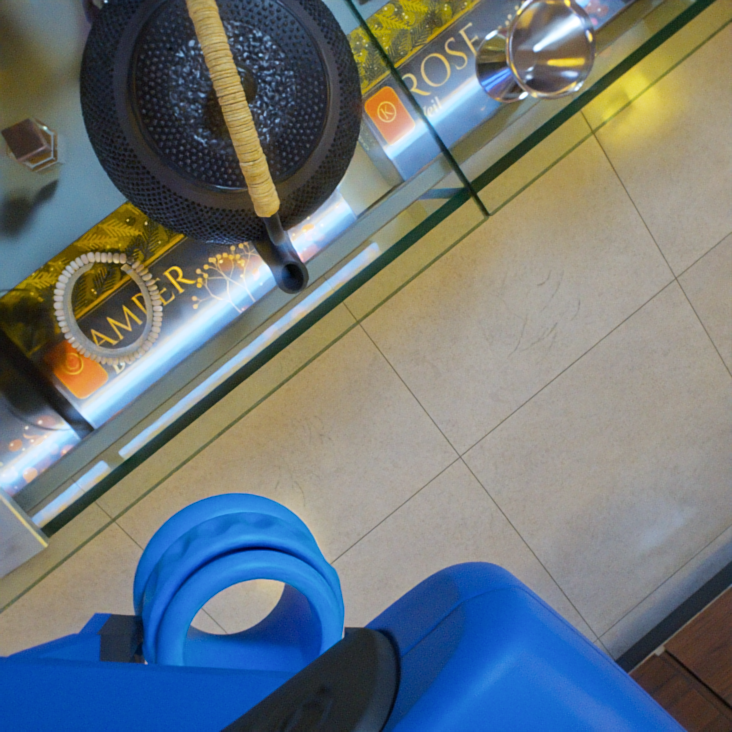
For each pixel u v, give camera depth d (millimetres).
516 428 1592
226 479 1463
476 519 1618
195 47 394
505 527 1640
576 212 1516
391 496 1557
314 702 61
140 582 223
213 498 230
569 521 1676
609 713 53
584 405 1620
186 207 431
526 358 1561
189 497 1453
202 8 314
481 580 61
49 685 160
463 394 1545
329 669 65
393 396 1509
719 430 1720
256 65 403
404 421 1526
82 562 1430
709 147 1556
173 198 427
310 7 420
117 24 402
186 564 200
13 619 1423
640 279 1585
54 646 195
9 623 1422
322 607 202
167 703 156
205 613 1514
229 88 321
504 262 1503
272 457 1476
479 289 1502
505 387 1565
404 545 1589
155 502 1439
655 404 1663
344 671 62
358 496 1539
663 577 1775
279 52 404
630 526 1720
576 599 1728
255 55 401
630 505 1707
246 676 169
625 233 1553
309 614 217
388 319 1470
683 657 1606
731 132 1560
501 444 1592
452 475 1580
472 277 1493
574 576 1713
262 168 339
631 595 1764
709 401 1696
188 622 191
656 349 1632
